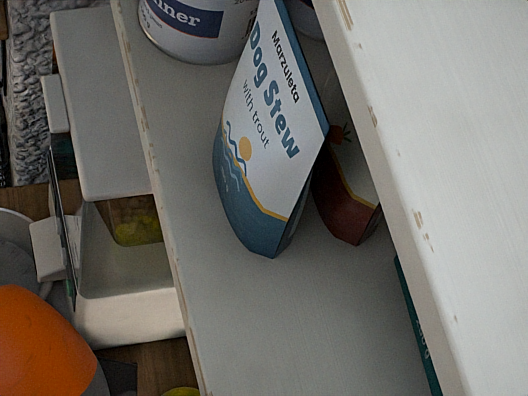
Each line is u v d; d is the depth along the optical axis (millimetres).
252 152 586
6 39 1236
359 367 607
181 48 679
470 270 289
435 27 328
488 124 314
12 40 1223
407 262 301
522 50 329
